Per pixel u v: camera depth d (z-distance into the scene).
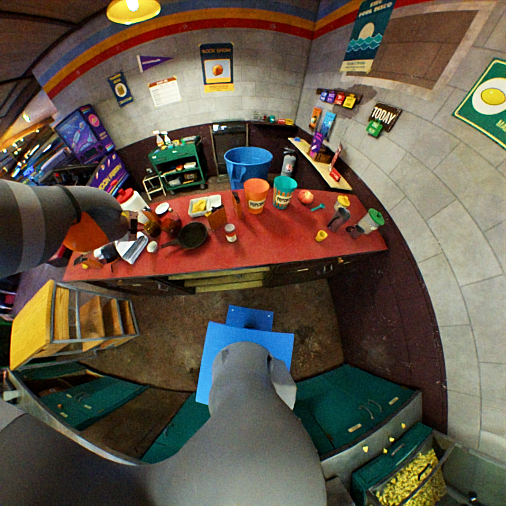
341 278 1.215
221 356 0.333
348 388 0.612
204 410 0.605
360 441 0.195
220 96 1.053
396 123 0.341
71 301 1.040
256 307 1.324
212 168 2.153
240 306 1.321
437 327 0.293
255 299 1.361
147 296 1.280
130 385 0.699
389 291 0.651
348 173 0.892
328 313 1.305
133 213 0.352
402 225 0.528
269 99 1.153
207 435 0.061
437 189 0.277
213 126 1.441
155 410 0.513
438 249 0.324
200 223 0.598
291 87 0.985
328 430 0.331
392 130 0.386
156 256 0.546
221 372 0.245
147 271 0.510
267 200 0.731
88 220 0.152
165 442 0.268
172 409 0.574
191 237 0.593
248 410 0.091
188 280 1.025
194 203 0.692
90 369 0.711
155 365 0.950
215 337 0.396
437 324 0.297
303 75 0.818
